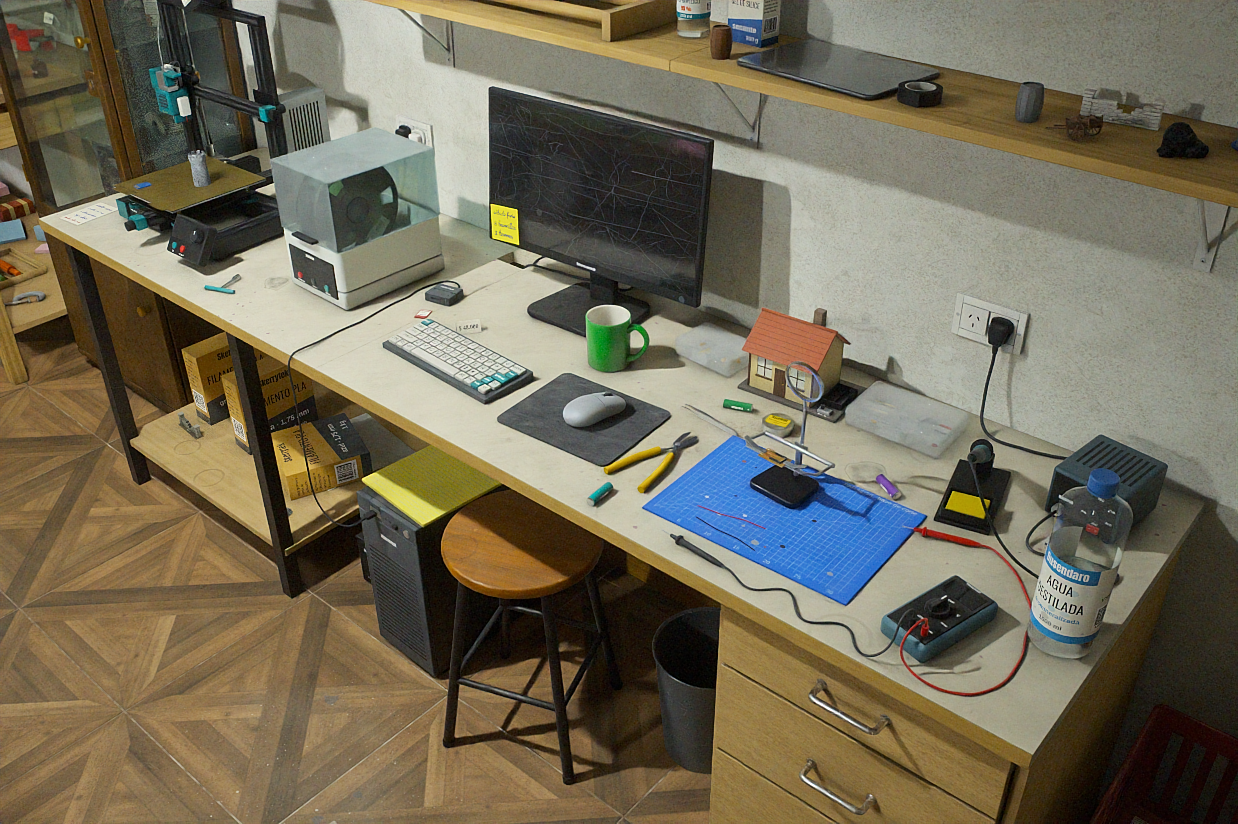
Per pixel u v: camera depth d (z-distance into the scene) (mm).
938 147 1734
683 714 2114
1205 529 1703
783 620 1476
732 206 2048
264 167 2871
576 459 1784
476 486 2299
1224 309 1551
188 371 2948
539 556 2034
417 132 2529
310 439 2804
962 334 1833
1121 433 1730
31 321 3414
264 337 2123
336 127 2756
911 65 1649
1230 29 1403
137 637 2528
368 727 2308
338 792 2171
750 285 2098
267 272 2357
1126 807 1847
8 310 3475
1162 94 1488
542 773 2208
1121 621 1468
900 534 1617
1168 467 1702
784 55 1695
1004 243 1728
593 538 2075
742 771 1714
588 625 2304
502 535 2084
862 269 1920
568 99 2206
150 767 2222
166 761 2234
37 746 2265
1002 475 1729
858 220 1884
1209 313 1567
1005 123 1456
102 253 2446
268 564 2737
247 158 2785
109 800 2155
